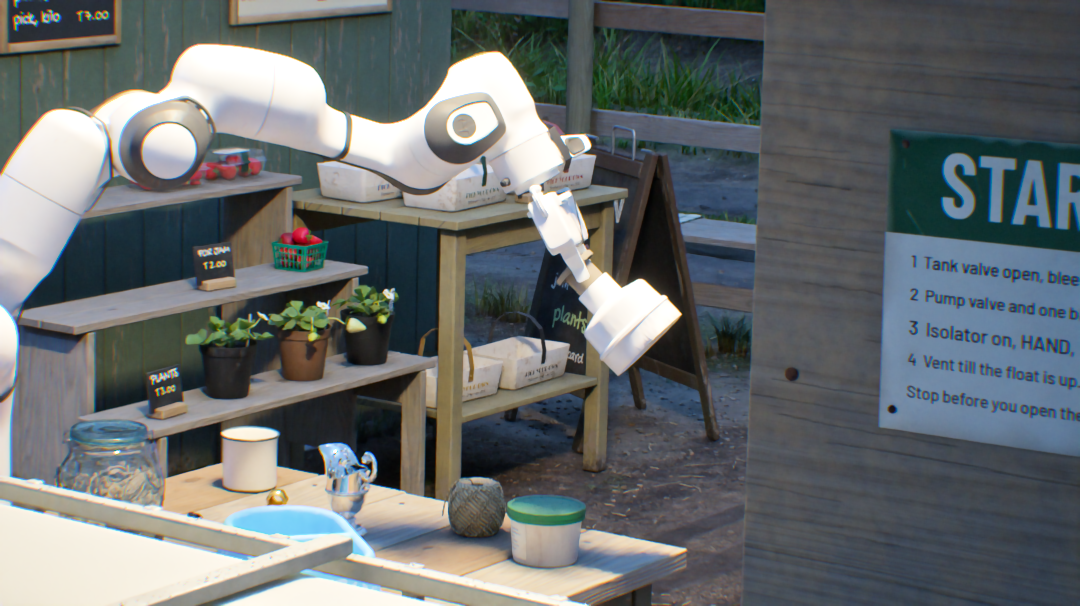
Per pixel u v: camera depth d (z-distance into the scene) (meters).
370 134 3.719
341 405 6.995
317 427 7.049
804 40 1.996
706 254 9.310
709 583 6.618
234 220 7.113
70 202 3.468
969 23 1.922
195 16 7.160
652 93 14.610
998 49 1.913
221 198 7.327
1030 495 1.944
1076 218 1.895
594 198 7.404
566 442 7.969
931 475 1.985
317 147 3.657
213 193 6.778
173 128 3.442
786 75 2.008
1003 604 1.966
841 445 2.023
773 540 2.066
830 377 2.021
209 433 7.406
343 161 3.713
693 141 9.281
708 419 8.021
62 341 6.223
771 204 2.029
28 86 6.707
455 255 6.972
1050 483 1.934
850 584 2.034
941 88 1.941
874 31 1.964
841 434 2.022
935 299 1.963
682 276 7.897
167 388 6.210
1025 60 1.903
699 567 6.754
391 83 7.853
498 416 8.270
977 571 1.975
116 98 3.576
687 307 7.927
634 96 14.608
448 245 6.977
